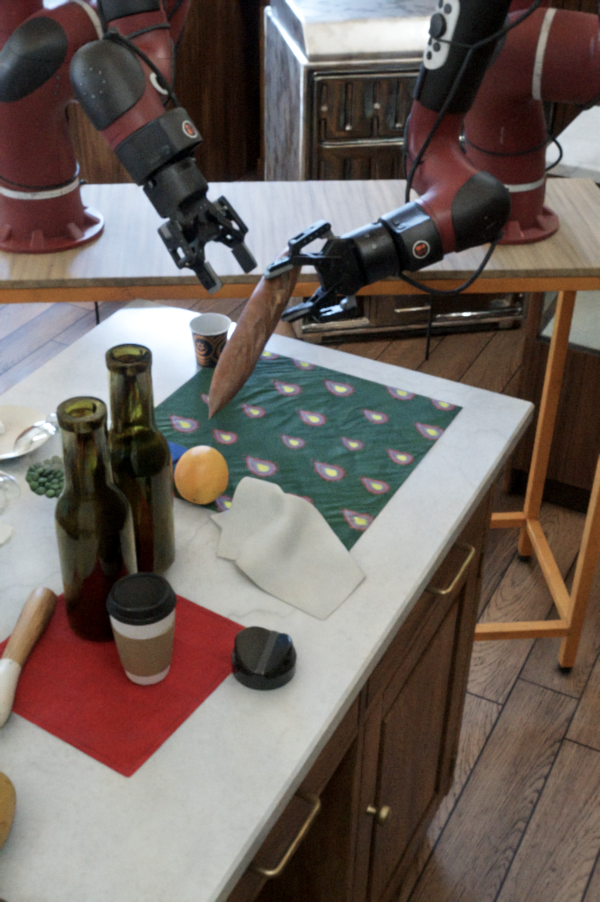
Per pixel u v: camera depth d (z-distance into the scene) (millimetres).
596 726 2292
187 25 4032
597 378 2635
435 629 1560
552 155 2428
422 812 1864
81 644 1168
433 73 1521
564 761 2217
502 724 2293
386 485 1404
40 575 1257
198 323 1634
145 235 1934
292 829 1208
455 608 1651
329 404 1555
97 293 1816
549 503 2904
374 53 3055
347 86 3108
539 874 2006
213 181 4506
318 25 3041
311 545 1285
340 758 1302
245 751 1058
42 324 3639
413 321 3560
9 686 1080
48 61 1677
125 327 1726
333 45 3036
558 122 4498
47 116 1759
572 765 2209
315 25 3039
